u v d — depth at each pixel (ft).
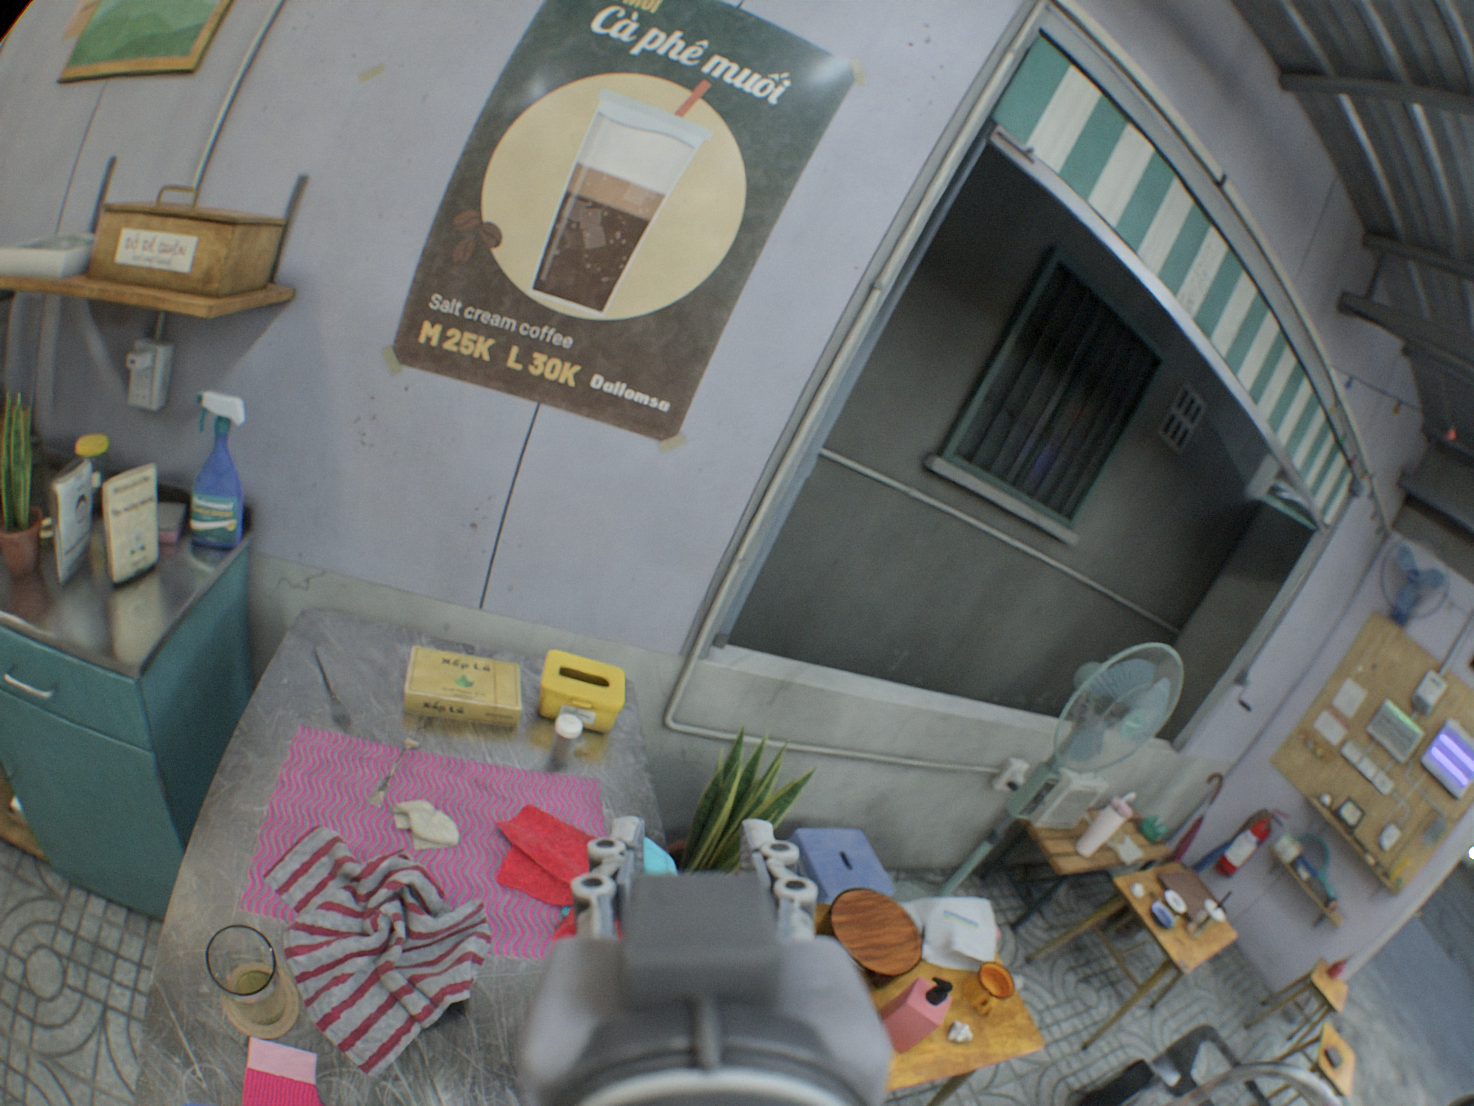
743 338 3.232
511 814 2.450
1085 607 10.104
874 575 8.207
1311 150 3.284
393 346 2.549
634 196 2.578
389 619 3.372
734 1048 0.296
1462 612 6.266
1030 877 8.110
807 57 2.348
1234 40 2.536
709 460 3.585
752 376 3.378
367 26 1.420
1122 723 4.643
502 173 2.266
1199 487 9.495
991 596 9.160
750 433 3.574
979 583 8.926
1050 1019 5.727
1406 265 3.814
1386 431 6.094
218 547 2.335
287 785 1.857
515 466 3.190
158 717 1.755
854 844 5.511
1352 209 3.780
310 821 1.807
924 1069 2.992
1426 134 1.953
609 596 3.860
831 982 0.402
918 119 2.718
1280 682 8.694
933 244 5.900
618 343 3.009
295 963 1.322
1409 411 6.123
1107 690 4.682
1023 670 10.441
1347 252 4.094
